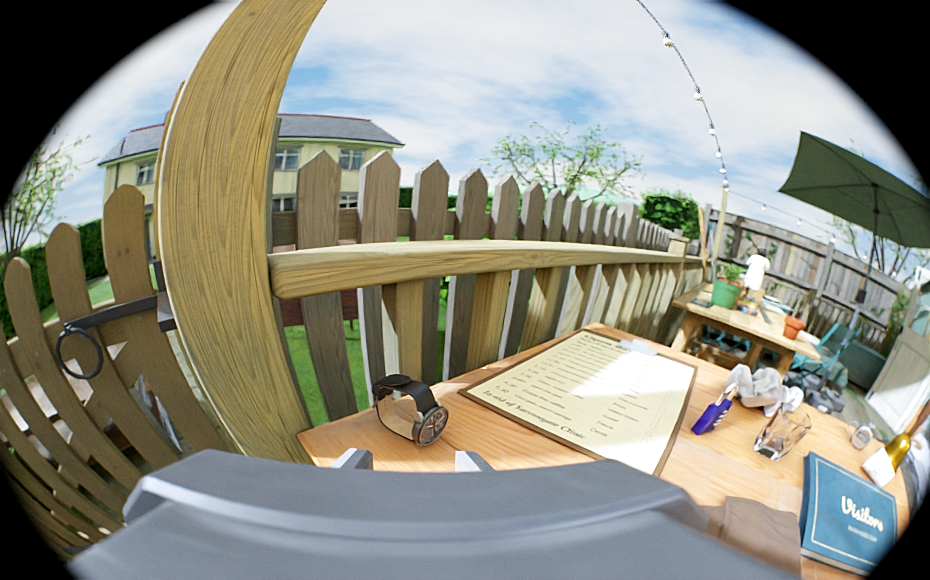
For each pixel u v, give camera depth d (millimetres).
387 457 232
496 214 730
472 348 439
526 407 310
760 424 273
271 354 203
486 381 356
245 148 116
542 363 406
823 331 2112
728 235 2974
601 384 362
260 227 156
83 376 186
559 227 933
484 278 379
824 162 620
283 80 95
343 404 682
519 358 424
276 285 185
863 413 1066
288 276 185
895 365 856
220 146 103
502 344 1043
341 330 595
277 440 234
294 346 1696
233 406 193
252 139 115
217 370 174
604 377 379
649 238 1651
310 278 197
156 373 312
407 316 306
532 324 511
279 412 226
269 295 185
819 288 2153
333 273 208
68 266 139
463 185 617
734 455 227
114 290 220
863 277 1522
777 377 288
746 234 2774
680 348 1031
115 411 257
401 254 243
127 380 281
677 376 390
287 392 225
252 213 147
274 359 206
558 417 296
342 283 217
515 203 747
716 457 229
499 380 359
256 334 188
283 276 182
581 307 580
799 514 122
